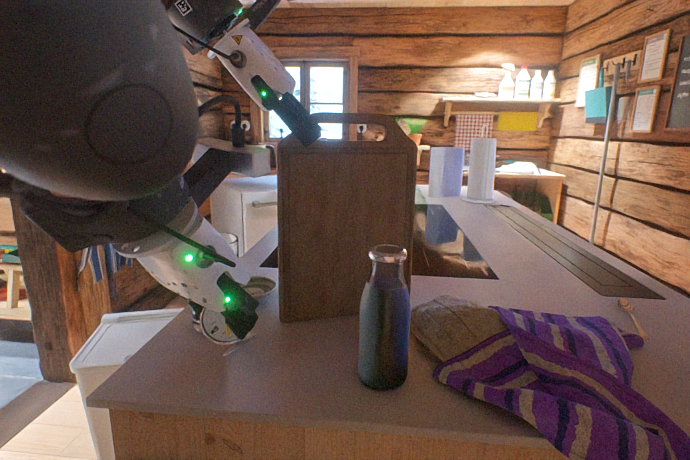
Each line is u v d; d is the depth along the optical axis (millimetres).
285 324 601
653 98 1962
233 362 503
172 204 298
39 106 115
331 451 434
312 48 3187
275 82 477
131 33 124
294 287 596
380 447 426
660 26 1946
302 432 432
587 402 398
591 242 2419
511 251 984
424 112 3226
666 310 675
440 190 1725
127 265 2170
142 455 461
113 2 116
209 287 340
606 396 410
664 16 1924
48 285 1706
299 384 462
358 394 447
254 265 852
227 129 3428
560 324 608
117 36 120
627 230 2151
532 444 390
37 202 206
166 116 150
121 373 477
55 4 103
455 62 3123
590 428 359
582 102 2663
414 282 774
